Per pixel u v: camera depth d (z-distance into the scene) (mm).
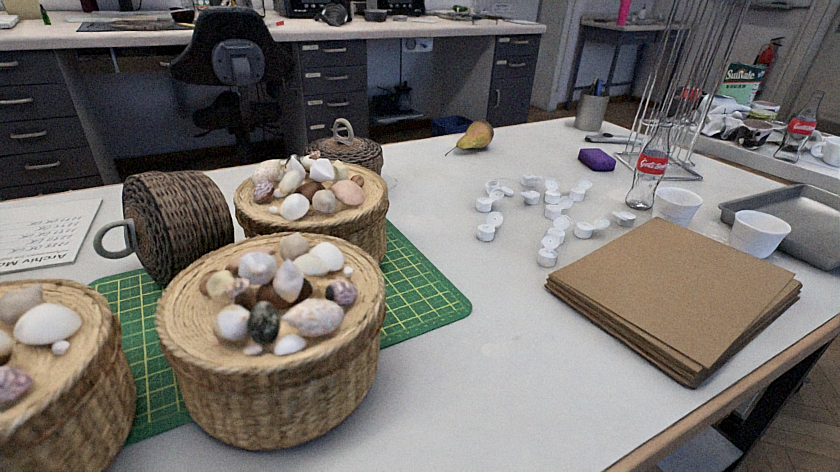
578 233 756
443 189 901
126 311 553
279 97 2882
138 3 2602
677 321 539
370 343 404
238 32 1916
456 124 3311
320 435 417
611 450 422
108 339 367
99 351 351
